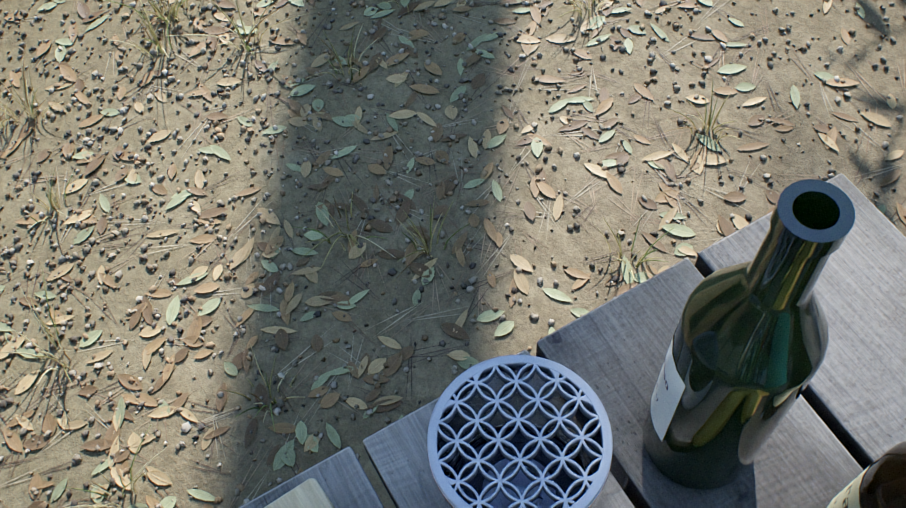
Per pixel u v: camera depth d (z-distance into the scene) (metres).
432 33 1.831
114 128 1.758
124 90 1.807
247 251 1.614
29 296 1.532
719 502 0.633
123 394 1.498
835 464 0.641
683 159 1.653
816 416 0.658
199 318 1.555
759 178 1.624
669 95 1.722
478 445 0.618
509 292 1.545
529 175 1.657
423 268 1.576
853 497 0.529
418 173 1.666
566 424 0.514
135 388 1.502
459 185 1.655
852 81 1.712
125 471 1.432
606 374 0.683
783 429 0.655
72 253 1.629
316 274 1.583
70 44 1.874
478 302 1.541
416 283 1.563
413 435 0.669
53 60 1.857
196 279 1.592
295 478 0.659
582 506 0.487
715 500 0.634
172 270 1.599
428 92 1.758
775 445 0.650
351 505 0.647
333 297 1.560
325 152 1.706
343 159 1.698
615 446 0.656
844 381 0.669
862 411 0.658
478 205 1.630
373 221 1.628
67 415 1.488
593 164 1.658
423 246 1.546
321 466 0.662
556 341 0.698
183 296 1.574
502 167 1.668
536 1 1.855
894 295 0.699
